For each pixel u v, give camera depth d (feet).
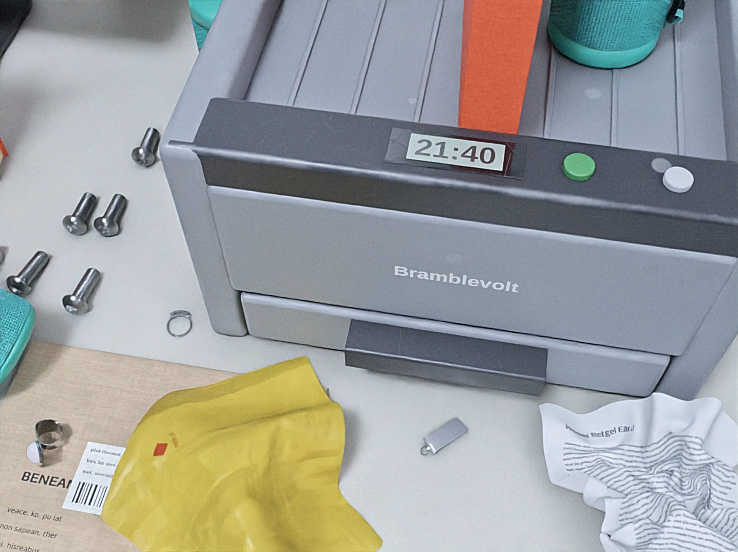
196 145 1.624
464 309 1.882
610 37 1.794
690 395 2.008
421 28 1.964
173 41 2.859
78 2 2.982
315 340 2.103
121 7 2.964
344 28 1.966
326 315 1.996
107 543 1.878
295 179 1.632
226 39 1.798
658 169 1.580
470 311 1.884
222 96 1.711
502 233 1.642
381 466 1.991
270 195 1.686
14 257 2.347
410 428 2.045
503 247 1.676
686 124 1.782
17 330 1.976
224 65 1.752
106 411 2.062
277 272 1.897
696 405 1.896
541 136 1.765
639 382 1.986
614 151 1.606
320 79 1.868
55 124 2.640
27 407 2.069
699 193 1.546
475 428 2.044
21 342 1.983
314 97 1.836
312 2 2.021
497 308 1.855
